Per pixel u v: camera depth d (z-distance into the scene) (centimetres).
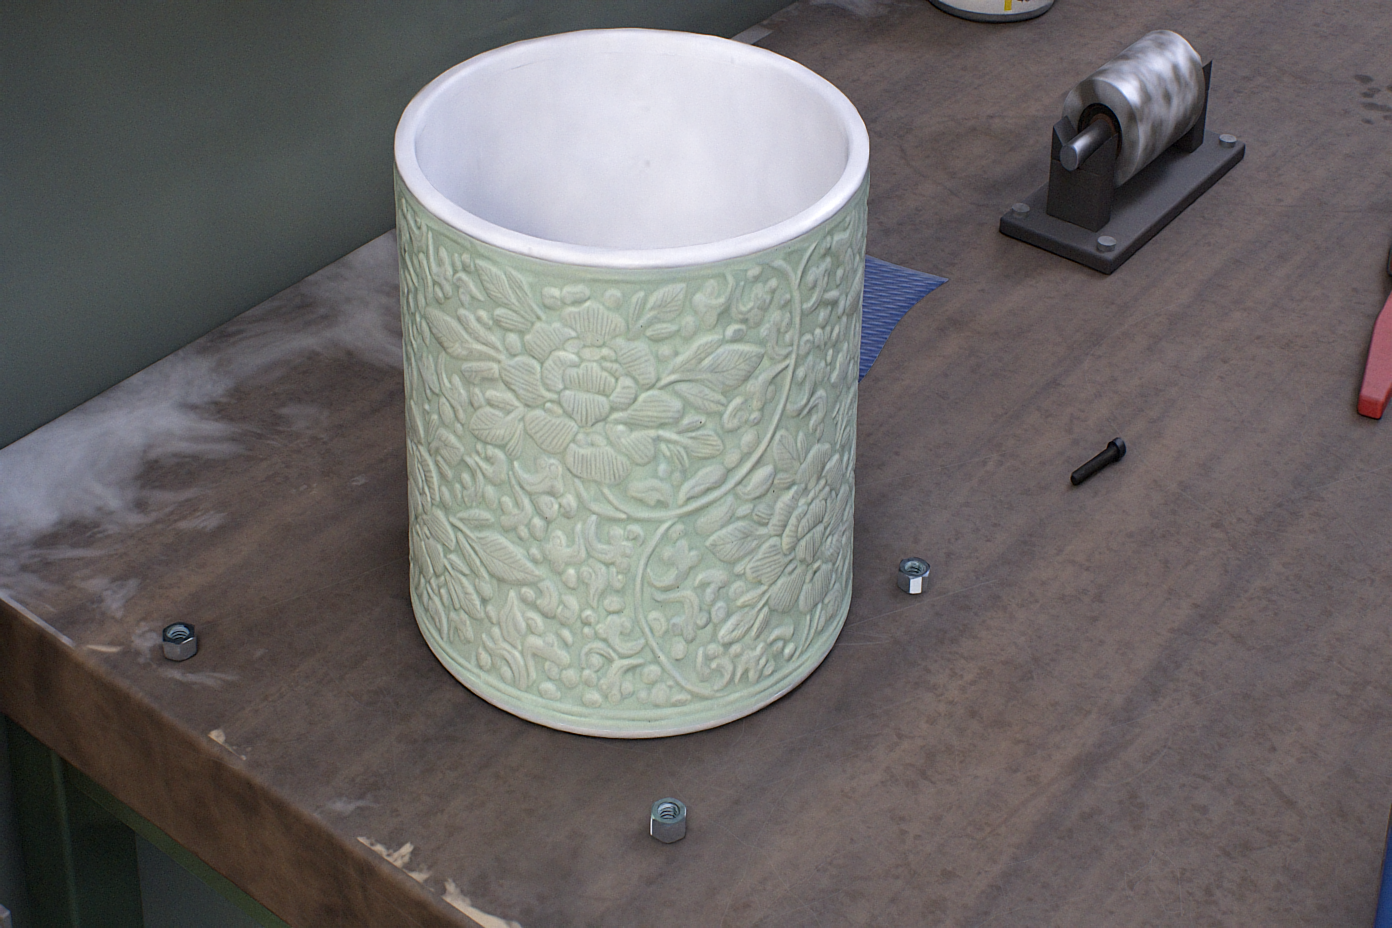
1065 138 117.6
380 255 115.6
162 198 104.9
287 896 83.5
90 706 88.7
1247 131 130.4
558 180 94.4
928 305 112.7
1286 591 93.5
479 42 120.9
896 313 111.8
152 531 95.2
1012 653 89.7
